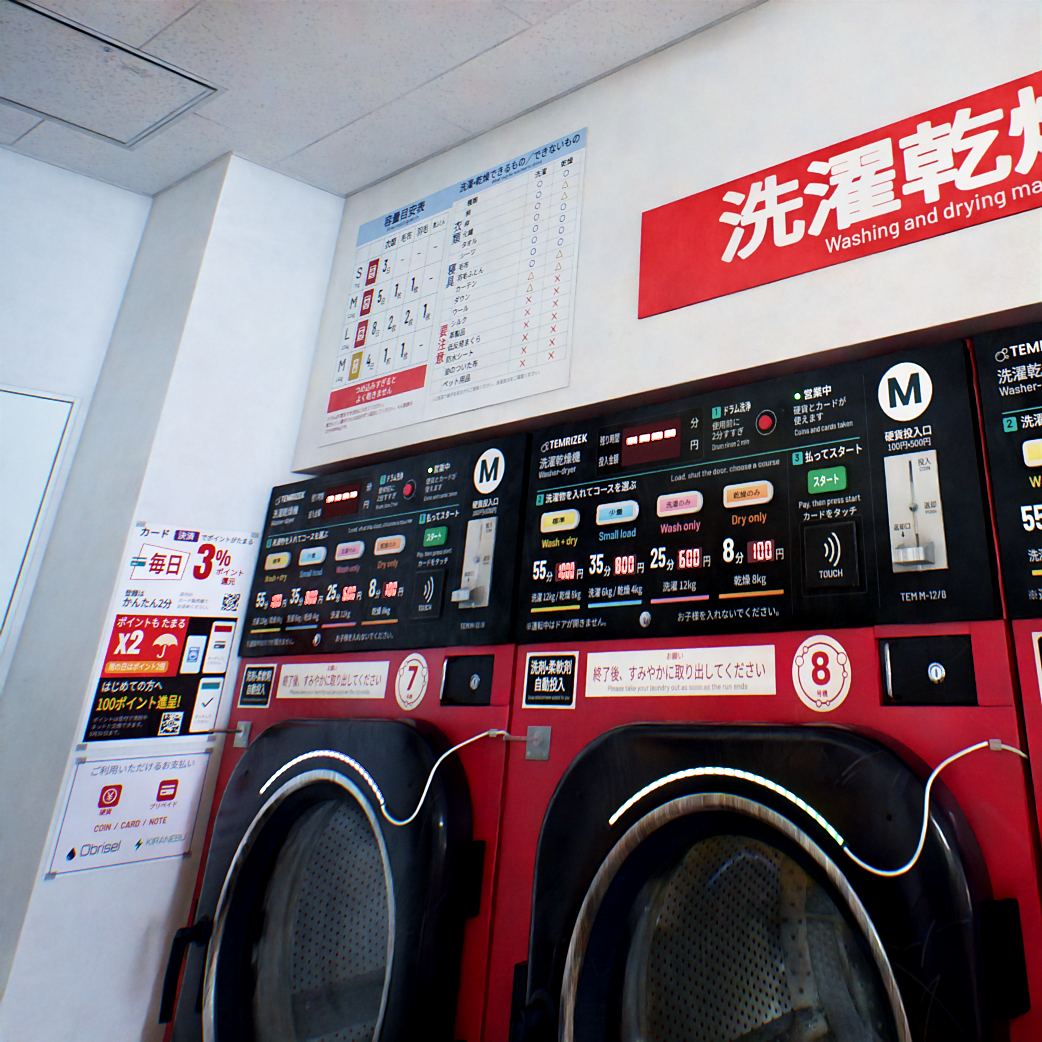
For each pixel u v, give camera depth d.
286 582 2.091
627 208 1.940
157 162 2.478
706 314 1.706
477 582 1.735
